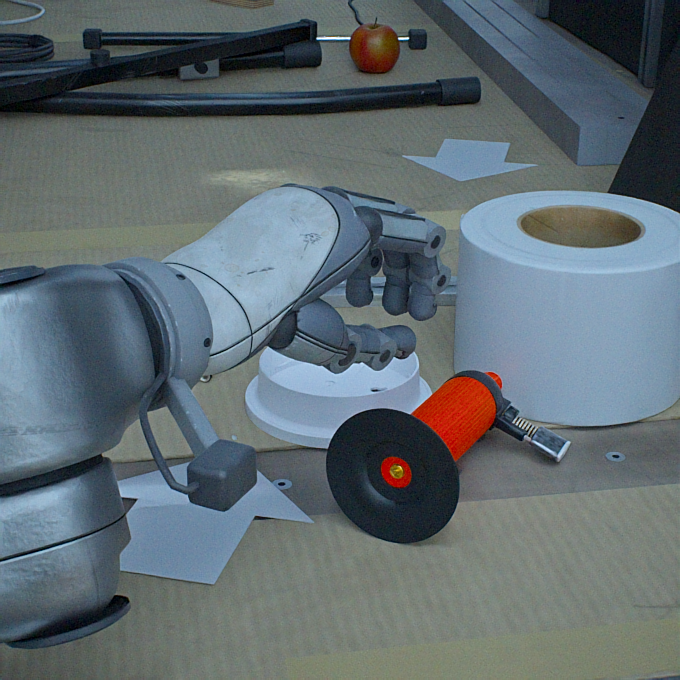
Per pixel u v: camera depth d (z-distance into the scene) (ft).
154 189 4.185
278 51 5.546
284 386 2.736
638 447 2.750
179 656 2.110
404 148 4.608
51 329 1.661
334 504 2.540
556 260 2.708
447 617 2.208
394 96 5.019
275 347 2.015
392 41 5.491
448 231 3.867
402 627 2.183
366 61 5.505
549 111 4.721
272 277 1.953
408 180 4.290
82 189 4.179
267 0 6.826
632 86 5.416
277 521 2.466
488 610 2.226
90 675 2.066
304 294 1.981
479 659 2.109
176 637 2.153
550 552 2.383
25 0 6.924
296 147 4.607
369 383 2.925
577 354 2.737
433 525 2.363
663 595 2.269
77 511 1.681
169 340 1.832
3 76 5.217
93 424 1.694
